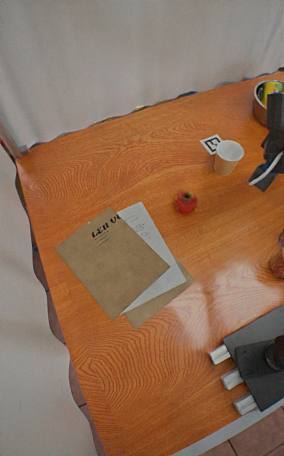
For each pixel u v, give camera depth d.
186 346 0.614
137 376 0.584
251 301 0.661
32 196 0.828
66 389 0.546
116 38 0.735
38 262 1.602
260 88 0.962
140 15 0.715
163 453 0.504
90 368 0.593
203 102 1.032
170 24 0.774
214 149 0.909
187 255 0.724
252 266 0.705
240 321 0.638
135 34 0.762
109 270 0.696
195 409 0.547
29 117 0.838
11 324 0.440
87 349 0.614
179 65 0.917
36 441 0.322
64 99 0.837
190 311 0.653
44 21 0.610
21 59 0.662
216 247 0.734
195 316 0.647
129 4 0.665
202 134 0.945
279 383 0.535
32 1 0.555
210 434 0.521
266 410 0.541
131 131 0.958
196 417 0.539
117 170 0.872
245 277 0.691
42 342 0.500
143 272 0.693
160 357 0.603
